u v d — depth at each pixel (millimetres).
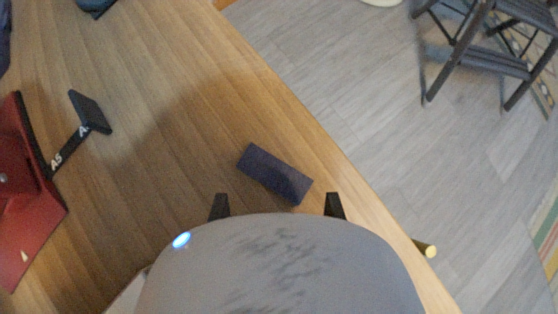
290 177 122
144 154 124
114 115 125
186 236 58
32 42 128
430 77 964
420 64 968
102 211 120
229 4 958
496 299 881
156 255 119
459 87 967
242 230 55
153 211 121
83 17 131
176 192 123
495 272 893
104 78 127
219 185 124
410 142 933
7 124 111
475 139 946
